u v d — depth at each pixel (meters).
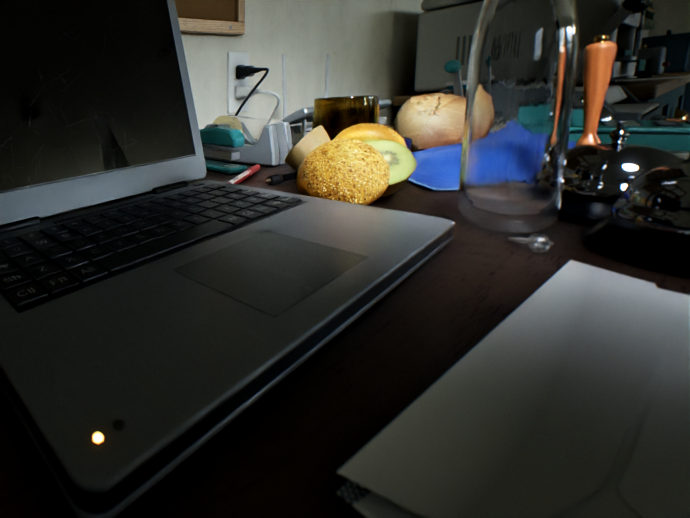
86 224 0.310
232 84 0.853
